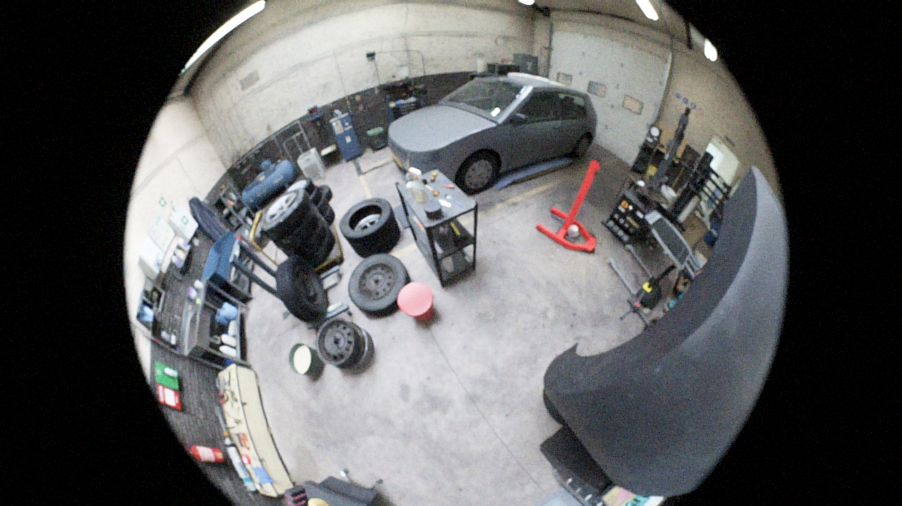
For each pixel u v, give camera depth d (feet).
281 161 9.318
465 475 2.907
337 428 3.539
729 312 0.228
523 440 3.386
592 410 0.831
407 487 2.633
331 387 4.261
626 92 7.277
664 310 4.537
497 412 3.919
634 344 0.895
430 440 3.548
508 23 8.062
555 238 6.657
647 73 4.606
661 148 7.330
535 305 5.501
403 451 3.332
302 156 9.537
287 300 3.838
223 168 5.915
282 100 6.350
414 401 4.174
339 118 9.178
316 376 4.405
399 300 4.838
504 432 3.583
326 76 7.033
